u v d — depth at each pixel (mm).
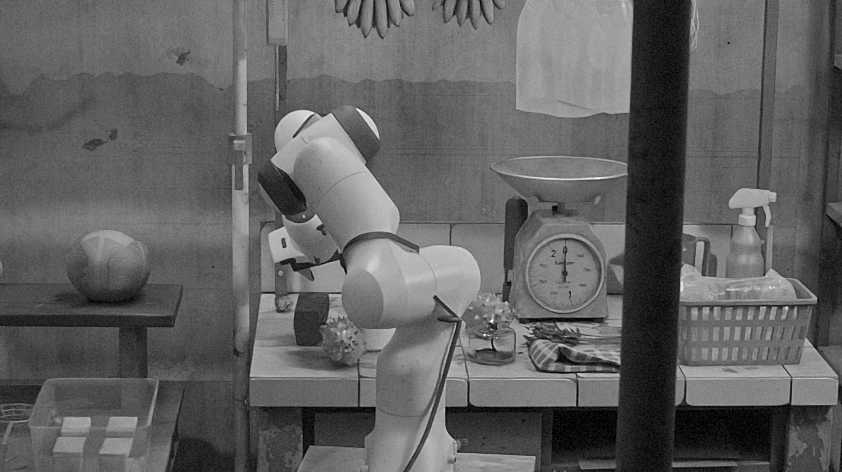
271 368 3642
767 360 3705
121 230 4759
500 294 4207
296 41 4679
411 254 3075
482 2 3966
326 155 3157
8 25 4636
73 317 3741
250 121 4715
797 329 3689
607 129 4762
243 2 3746
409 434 3092
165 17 4651
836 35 4695
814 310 4890
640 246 1591
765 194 4061
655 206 1580
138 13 4645
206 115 4707
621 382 1631
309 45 4682
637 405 1619
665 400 1619
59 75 4669
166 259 4780
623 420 1631
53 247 4760
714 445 3790
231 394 4864
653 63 1556
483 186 4778
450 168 4764
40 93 4675
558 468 3705
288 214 3288
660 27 1548
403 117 4731
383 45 4691
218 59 4679
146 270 3828
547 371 3652
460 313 3118
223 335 4829
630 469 1634
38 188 4726
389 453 3076
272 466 3650
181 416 4871
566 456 3754
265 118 4715
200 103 4700
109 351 4824
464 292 3112
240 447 3937
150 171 4730
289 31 4673
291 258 3740
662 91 1559
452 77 4716
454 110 4733
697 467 3718
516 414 3659
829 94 4749
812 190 4821
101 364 4831
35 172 4717
